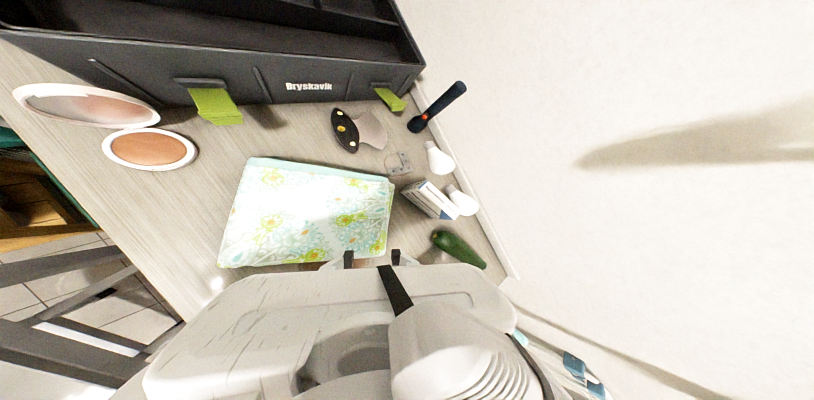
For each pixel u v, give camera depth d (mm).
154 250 190
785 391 208
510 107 274
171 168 201
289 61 197
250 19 210
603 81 193
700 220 191
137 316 679
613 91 191
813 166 137
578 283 341
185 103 209
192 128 218
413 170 368
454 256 354
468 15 255
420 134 397
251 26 211
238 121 186
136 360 251
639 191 215
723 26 135
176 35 177
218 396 69
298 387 80
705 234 193
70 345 225
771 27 124
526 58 231
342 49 265
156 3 171
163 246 193
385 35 294
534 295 453
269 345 80
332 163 294
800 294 169
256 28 213
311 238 227
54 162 168
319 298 110
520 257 422
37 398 192
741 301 198
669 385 308
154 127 203
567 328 425
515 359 52
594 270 305
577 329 402
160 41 146
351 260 176
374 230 271
